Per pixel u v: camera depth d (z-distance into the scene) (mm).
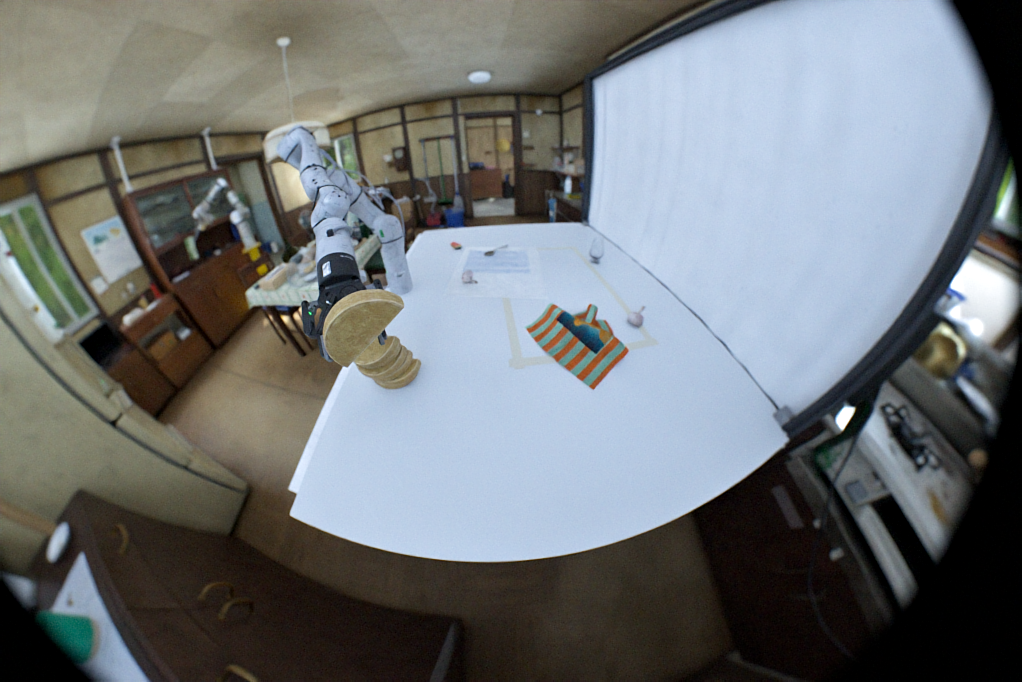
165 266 1103
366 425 404
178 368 970
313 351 1556
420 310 774
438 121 3468
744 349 329
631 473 246
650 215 782
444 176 4008
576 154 3012
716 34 195
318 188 381
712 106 335
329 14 687
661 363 439
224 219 1700
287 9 505
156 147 813
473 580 361
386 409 443
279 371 1340
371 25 933
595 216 1326
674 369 410
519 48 1515
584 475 272
